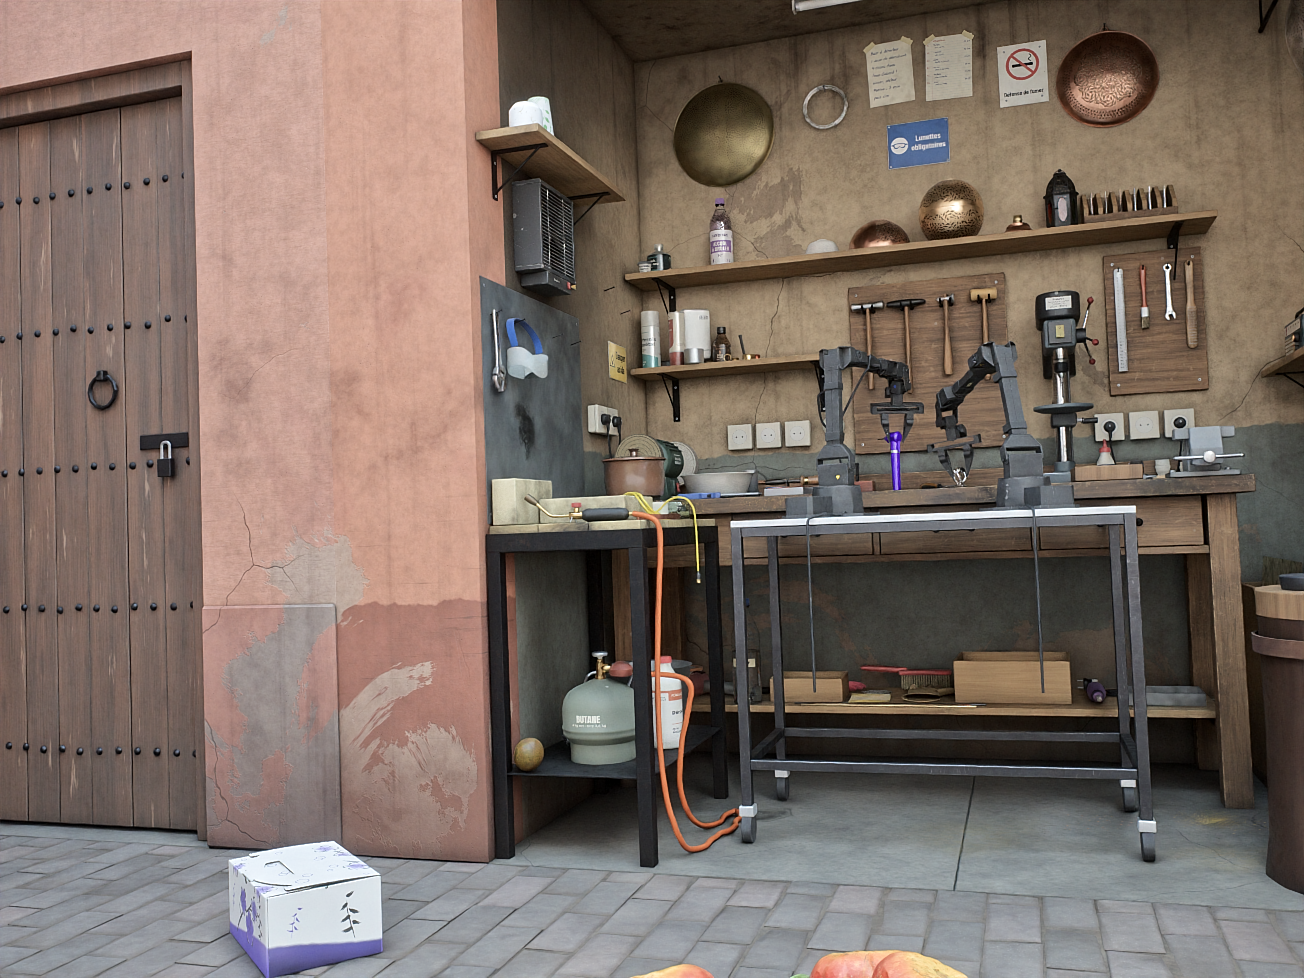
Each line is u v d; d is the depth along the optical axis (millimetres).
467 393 2775
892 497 3198
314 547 2894
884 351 3792
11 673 3294
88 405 3236
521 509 2818
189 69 3104
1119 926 2149
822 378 3865
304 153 2937
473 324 2786
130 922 2392
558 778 3146
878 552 3254
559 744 3100
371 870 2196
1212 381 3503
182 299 3148
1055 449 3636
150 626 3152
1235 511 2968
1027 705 3229
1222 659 2967
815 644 3852
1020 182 3692
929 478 3729
